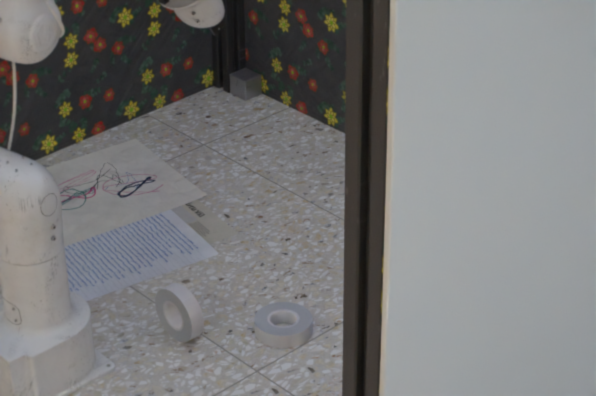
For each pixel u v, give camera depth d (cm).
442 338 107.2
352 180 98.1
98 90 216.8
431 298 104.0
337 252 190.9
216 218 198.4
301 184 206.4
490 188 103.9
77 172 209.8
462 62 95.5
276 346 172.7
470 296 107.7
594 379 129.1
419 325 104.2
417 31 90.8
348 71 94.1
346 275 102.6
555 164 109.2
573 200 113.4
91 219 198.2
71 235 194.6
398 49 90.1
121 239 193.8
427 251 101.2
